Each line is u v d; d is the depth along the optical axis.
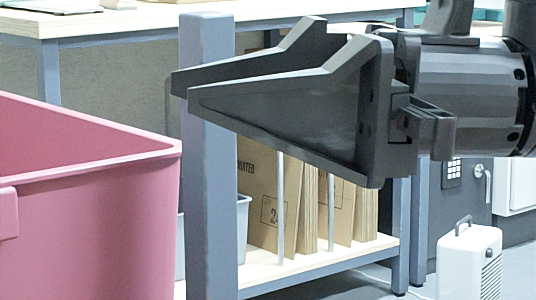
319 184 3.073
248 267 2.830
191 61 0.736
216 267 0.764
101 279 0.780
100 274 0.778
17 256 0.731
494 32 3.202
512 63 0.478
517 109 0.487
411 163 0.433
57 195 0.741
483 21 3.534
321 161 0.440
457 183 3.293
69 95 3.049
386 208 3.332
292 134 0.450
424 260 3.175
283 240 2.828
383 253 3.035
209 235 0.755
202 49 0.726
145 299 0.809
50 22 2.224
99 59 3.092
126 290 0.796
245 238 2.837
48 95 2.277
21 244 0.731
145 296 0.809
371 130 0.432
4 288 0.729
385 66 0.421
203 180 0.746
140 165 0.780
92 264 0.772
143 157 0.773
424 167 3.107
